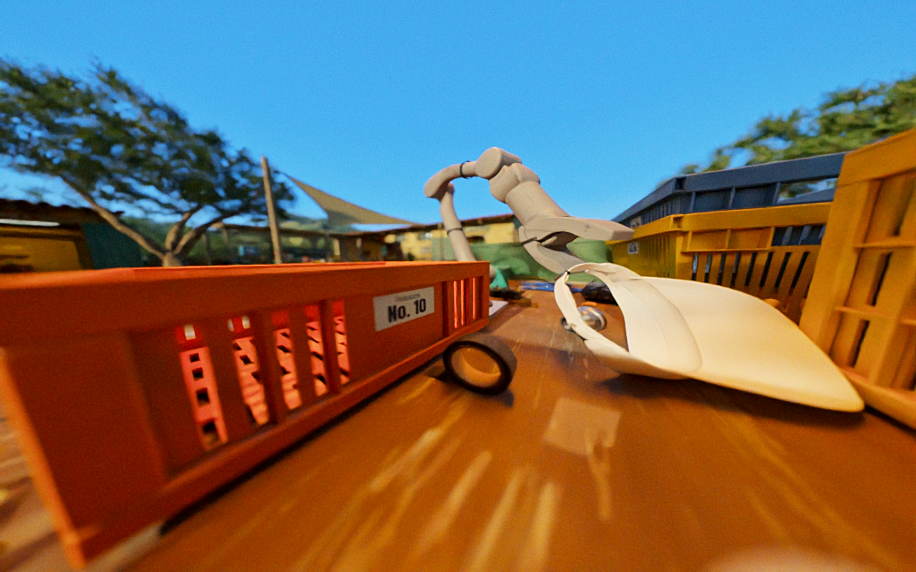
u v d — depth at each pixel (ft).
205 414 0.544
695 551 0.306
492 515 0.353
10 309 0.232
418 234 33.649
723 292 0.858
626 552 0.306
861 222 0.608
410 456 0.461
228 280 0.368
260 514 0.359
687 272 1.391
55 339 0.253
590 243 3.274
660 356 0.846
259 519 0.352
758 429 0.517
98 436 0.280
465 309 1.105
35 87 8.552
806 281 1.177
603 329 1.244
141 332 0.317
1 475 0.434
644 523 0.339
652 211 1.723
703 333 0.823
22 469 0.446
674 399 0.629
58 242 20.469
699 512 0.352
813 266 1.151
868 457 0.442
